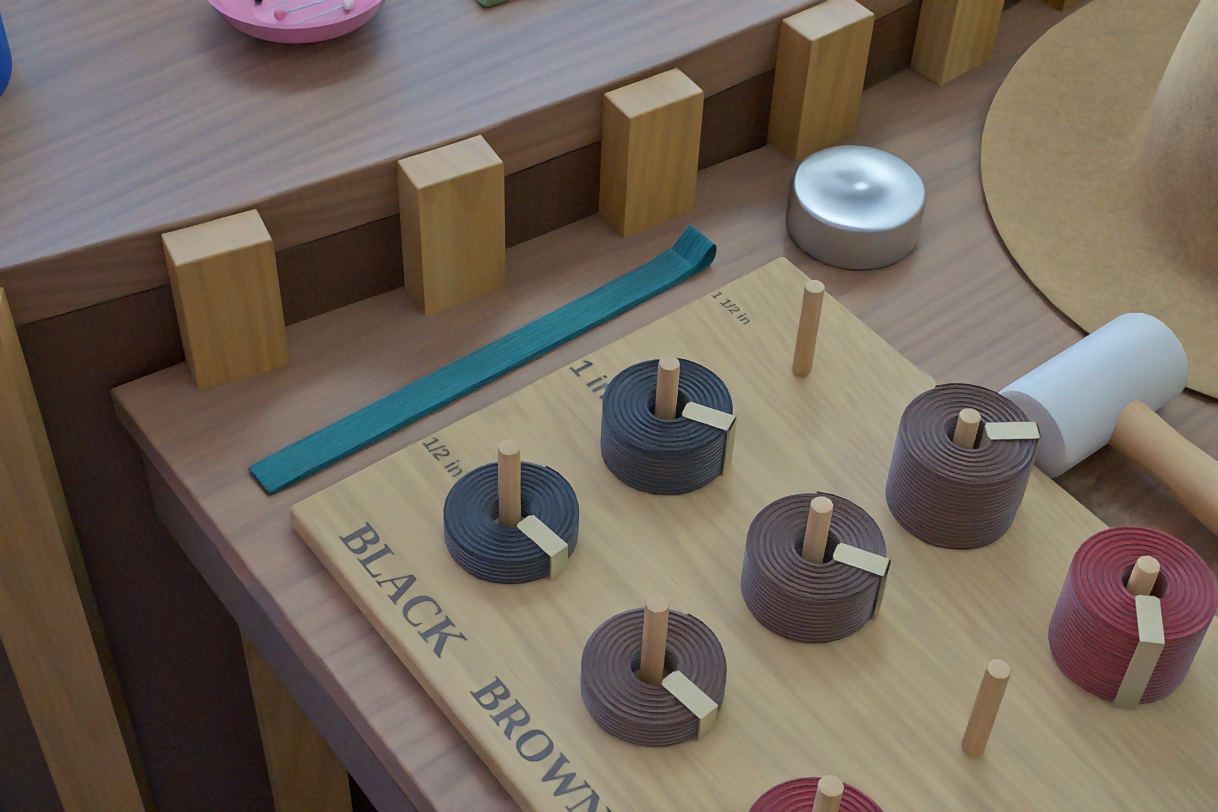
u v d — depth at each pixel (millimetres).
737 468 674
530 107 731
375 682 615
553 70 750
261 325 700
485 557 624
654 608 570
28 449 686
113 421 728
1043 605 634
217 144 707
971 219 800
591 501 660
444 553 641
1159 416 682
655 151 757
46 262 659
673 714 582
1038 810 575
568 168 764
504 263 747
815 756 587
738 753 586
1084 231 796
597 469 671
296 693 672
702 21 779
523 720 592
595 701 585
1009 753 590
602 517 655
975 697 605
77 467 737
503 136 729
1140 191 804
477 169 704
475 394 713
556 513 640
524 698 599
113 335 697
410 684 615
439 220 711
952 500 631
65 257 661
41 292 667
